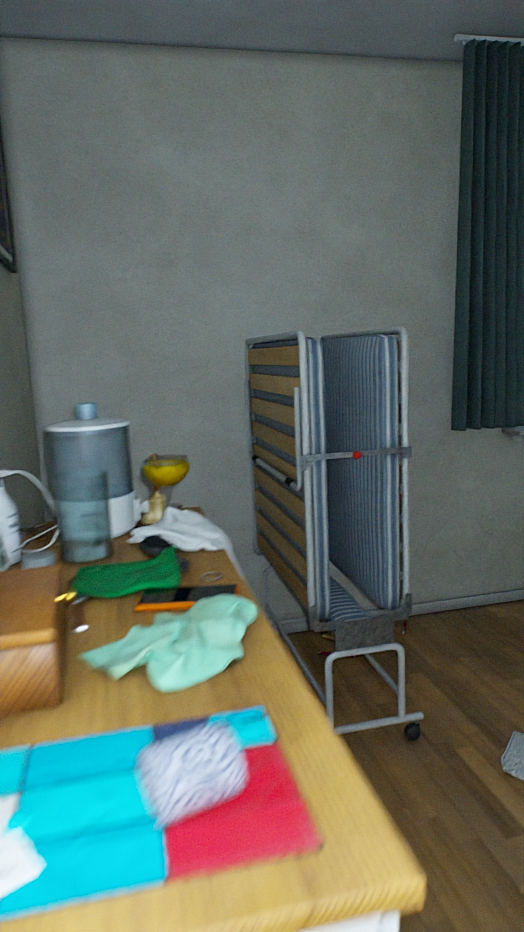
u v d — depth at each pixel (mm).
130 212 2457
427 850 1600
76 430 1315
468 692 2315
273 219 2581
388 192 2668
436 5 2199
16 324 2218
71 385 2510
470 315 2624
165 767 504
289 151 2552
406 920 1407
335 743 620
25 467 2143
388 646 1975
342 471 2264
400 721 2024
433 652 2629
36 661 696
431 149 2679
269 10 2180
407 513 1954
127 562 1191
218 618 855
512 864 1544
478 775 1868
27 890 463
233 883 461
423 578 2995
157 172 2456
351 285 2695
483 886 1486
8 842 506
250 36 2352
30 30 2235
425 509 2940
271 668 773
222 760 521
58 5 2088
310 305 2670
